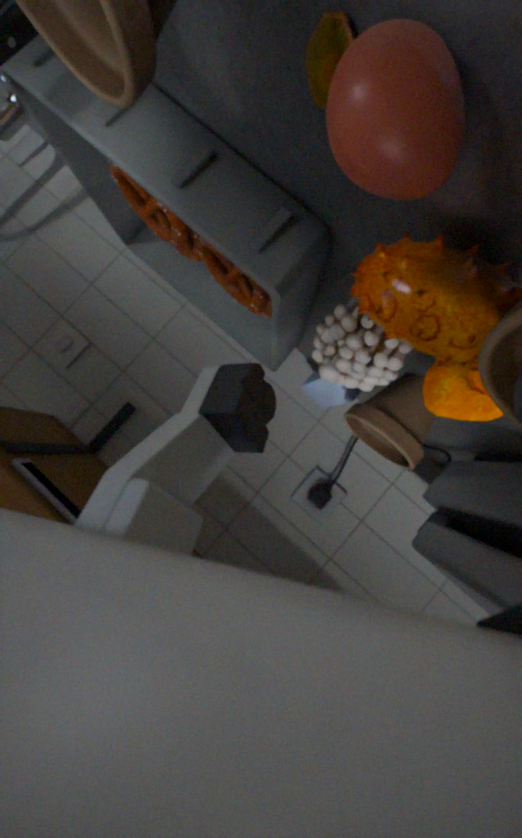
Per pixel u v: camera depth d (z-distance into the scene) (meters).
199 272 0.581
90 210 0.709
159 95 0.301
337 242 0.303
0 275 0.700
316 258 0.296
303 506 0.613
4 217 0.715
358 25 0.160
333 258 0.327
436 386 0.269
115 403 0.659
